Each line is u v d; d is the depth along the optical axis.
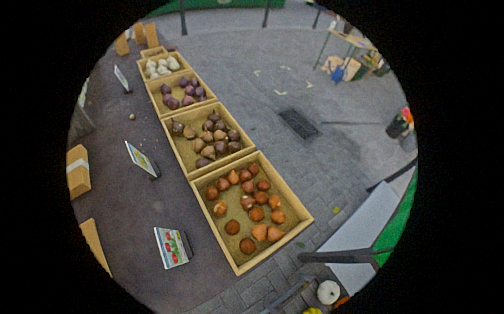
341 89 2.434
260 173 0.499
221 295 0.892
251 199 0.410
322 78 2.552
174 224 0.422
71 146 0.512
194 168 0.484
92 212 0.403
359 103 2.274
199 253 0.390
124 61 0.889
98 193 0.437
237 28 3.621
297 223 0.426
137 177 0.483
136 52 0.967
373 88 2.693
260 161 0.499
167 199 0.457
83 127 0.519
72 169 0.418
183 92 0.681
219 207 0.386
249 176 0.449
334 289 0.551
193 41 2.901
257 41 3.191
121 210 0.421
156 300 0.314
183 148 0.520
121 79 0.644
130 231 0.395
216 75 2.219
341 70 2.457
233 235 0.376
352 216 1.022
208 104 0.604
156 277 0.345
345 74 2.544
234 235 0.391
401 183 1.514
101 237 0.371
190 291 0.339
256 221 0.398
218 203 0.396
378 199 1.114
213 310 0.841
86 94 0.691
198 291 0.341
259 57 2.719
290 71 2.543
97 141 0.539
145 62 0.759
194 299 0.330
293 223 0.424
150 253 0.373
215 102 0.616
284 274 0.997
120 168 0.492
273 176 0.465
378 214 1.044
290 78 2.397
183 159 0.499
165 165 0.517
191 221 0.431
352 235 0.949
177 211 0.442
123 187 0.459
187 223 0.427
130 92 0.707
